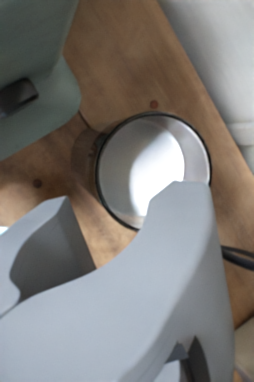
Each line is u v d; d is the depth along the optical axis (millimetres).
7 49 126
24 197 319
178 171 238
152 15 325
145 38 326
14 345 100
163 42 331
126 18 320
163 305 99
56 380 88
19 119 266
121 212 232
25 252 144
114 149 226
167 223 132
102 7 314
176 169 238
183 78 340
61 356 93
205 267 118
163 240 122
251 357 340
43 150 318
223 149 359
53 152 320
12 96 191
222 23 291
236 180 367
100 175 226
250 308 391
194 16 318
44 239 157
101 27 316
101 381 85
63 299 110
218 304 133
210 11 294
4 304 115
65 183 326
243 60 296
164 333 96
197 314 114
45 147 318
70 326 101
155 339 92
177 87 339
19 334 103
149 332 93
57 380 88
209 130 353
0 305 115
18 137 269
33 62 173
